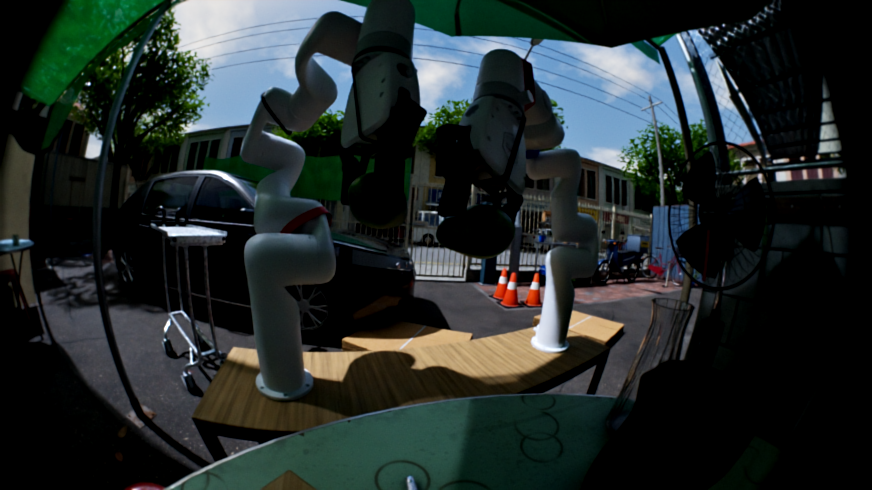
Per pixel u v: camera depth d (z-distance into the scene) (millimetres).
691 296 2990
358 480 171
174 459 336
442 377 510
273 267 356
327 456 198
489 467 198
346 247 1842
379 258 1944
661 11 297
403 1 240
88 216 2240
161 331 1180
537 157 656
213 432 225
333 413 348
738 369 277
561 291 621
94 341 536
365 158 285
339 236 2075
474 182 282
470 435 259
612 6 418
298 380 386
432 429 272
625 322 2319
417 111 201
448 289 4064
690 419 56
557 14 538
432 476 187
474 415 303
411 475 188
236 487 107
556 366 535
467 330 2369
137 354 778
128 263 1490
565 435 232
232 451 561
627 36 471
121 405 355
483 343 699
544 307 666
